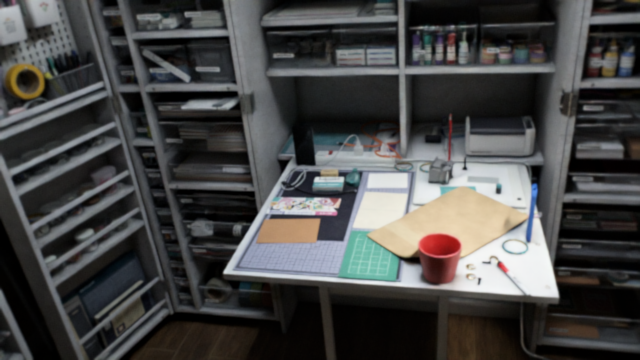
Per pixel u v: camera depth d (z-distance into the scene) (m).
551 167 1.738
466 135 1.920
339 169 1.936
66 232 1.939
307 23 1.827
